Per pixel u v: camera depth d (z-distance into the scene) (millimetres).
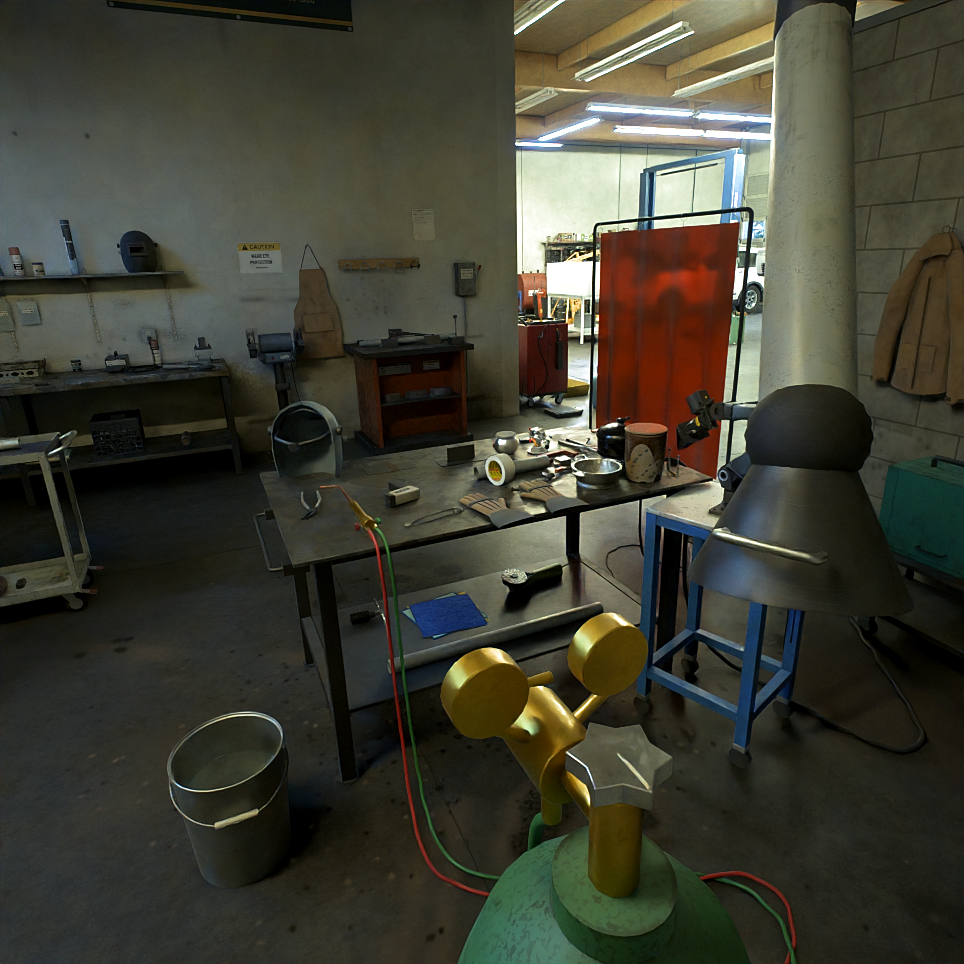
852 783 2068
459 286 6190
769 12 9641
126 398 5391
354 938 1646
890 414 3179
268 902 1746
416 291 6136
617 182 18279
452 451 2596
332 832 1954
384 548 1873
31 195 4758
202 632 3043
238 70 5061
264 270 5542
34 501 4740
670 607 2531
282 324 5728
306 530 1995
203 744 1897
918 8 2770
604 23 9872
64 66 4628
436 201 5973
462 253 6214
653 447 2245
